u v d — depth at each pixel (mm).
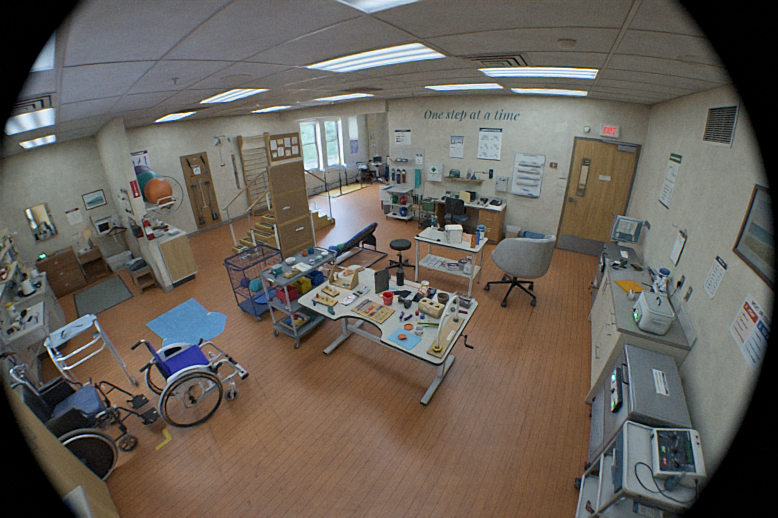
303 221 4230
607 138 4089
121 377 2640
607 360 2033
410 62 2393
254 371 2853
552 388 2476
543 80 2955
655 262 2730
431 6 1126
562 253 5111
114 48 1020
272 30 1322
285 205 3878
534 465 1844
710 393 1199
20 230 3557
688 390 1454
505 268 3524
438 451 2047
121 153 3279
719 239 1487
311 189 9784
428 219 6820
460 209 5502
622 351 1825
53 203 4005
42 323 2186
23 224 3588
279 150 8368
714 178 1625
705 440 1080
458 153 5768
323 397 2567
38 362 2559
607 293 2652
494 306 3745
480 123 5265
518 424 2187
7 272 2384
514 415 2271
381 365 2918
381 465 1969
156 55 1312
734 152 1338
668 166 2679
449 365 2798
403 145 6413
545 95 4380
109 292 4328
